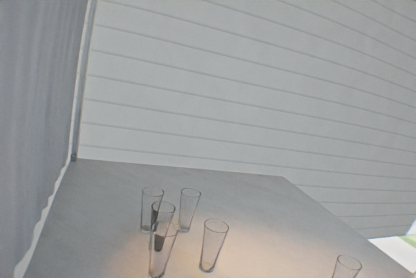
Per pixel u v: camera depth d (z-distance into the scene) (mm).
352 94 2280
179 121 1898
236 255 887
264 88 2023
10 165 483
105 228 877
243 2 1810
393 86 2406
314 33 2024
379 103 2402
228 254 884
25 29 483
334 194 2525
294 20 1950
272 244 995
